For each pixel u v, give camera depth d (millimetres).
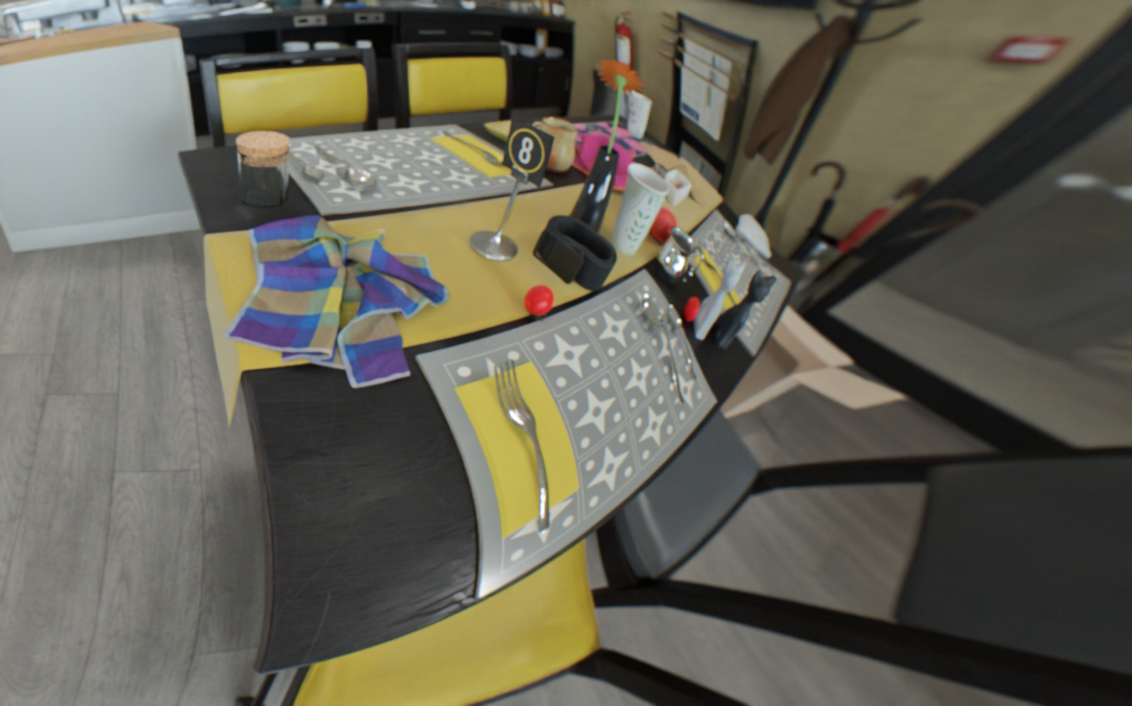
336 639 59
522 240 316
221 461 774
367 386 247
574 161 395
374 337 281
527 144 259
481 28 1625
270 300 355
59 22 2619
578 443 96
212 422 881
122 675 255
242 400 919
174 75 1327
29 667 302
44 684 236
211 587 475
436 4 1769
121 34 1309
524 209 356
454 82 869
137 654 323
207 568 524
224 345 380
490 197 400
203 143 2381
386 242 386
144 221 1671
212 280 439
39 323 1349
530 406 159
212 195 560
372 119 942
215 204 537
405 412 215
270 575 138
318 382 265
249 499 663
